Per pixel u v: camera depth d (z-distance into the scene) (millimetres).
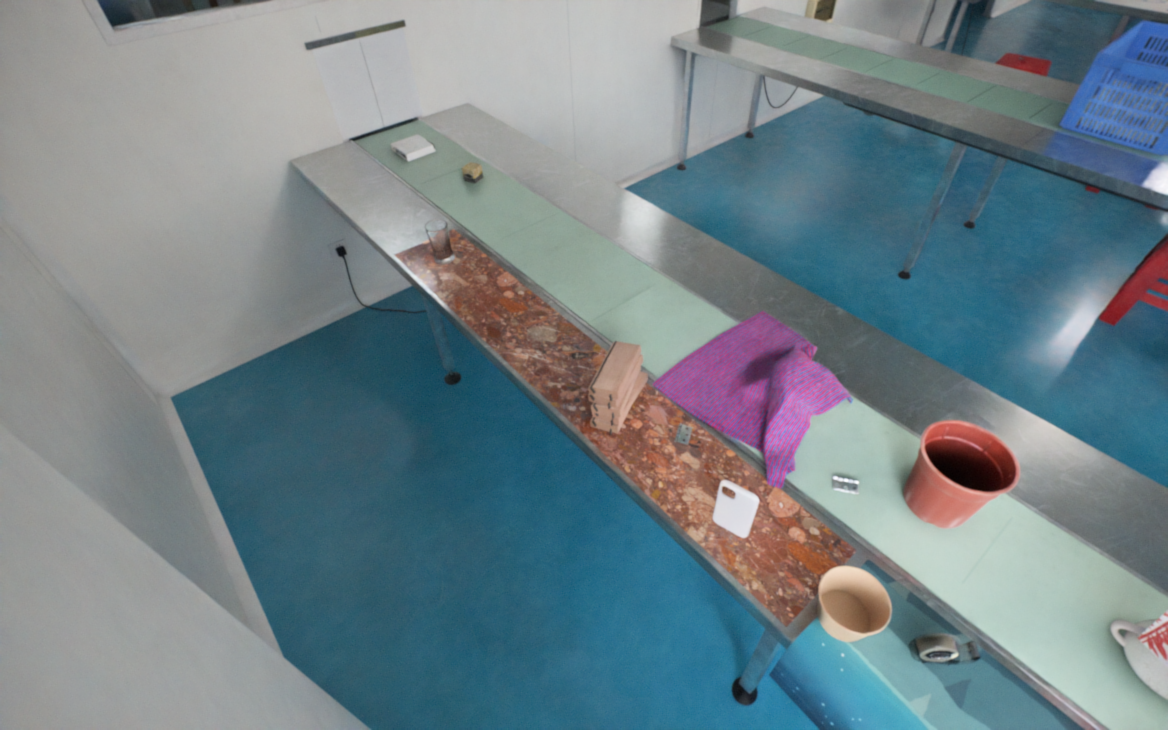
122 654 512
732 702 1614
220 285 2395
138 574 644
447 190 2096
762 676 1518
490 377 2504
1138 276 2487
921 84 2681
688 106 3472
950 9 5207
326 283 2698
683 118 3530
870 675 951
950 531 1127
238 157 2189
